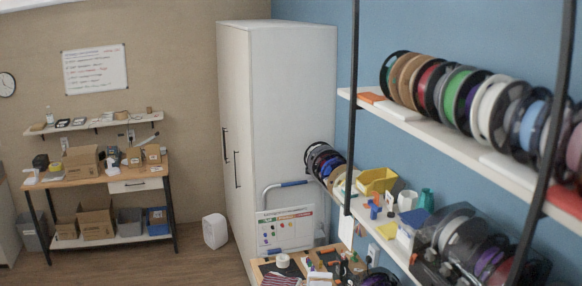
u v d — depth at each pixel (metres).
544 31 0.892
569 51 0.562
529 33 0.948
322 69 2.292
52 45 3.073
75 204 3.624
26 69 3.055
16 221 3.227
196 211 4.068
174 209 3.984
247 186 2.600
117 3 3.150
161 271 3.258
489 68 1.137
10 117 3.134
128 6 3.192
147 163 3.381
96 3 3.087
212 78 3.659
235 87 2.657
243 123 2.489
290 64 2.223
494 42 1.096
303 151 2.435
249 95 2.214
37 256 3.278
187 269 3.307
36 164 3.111
